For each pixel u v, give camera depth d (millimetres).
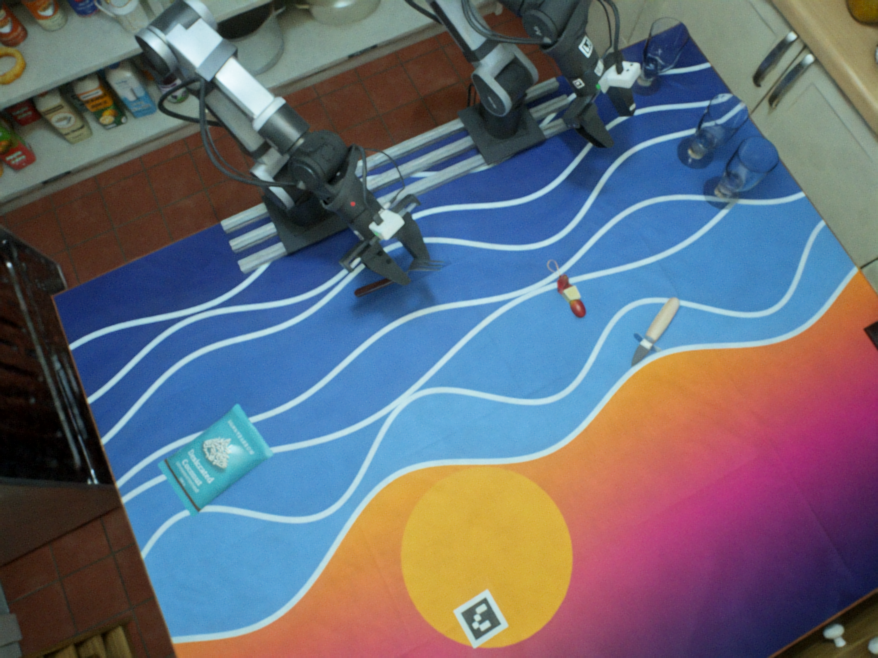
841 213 1272
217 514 1052
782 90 1225
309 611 1011
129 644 1579
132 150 2002
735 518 1058
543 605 1017
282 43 2023
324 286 1169
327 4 1974
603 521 1055
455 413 1104
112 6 1571
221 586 1020
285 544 1040
